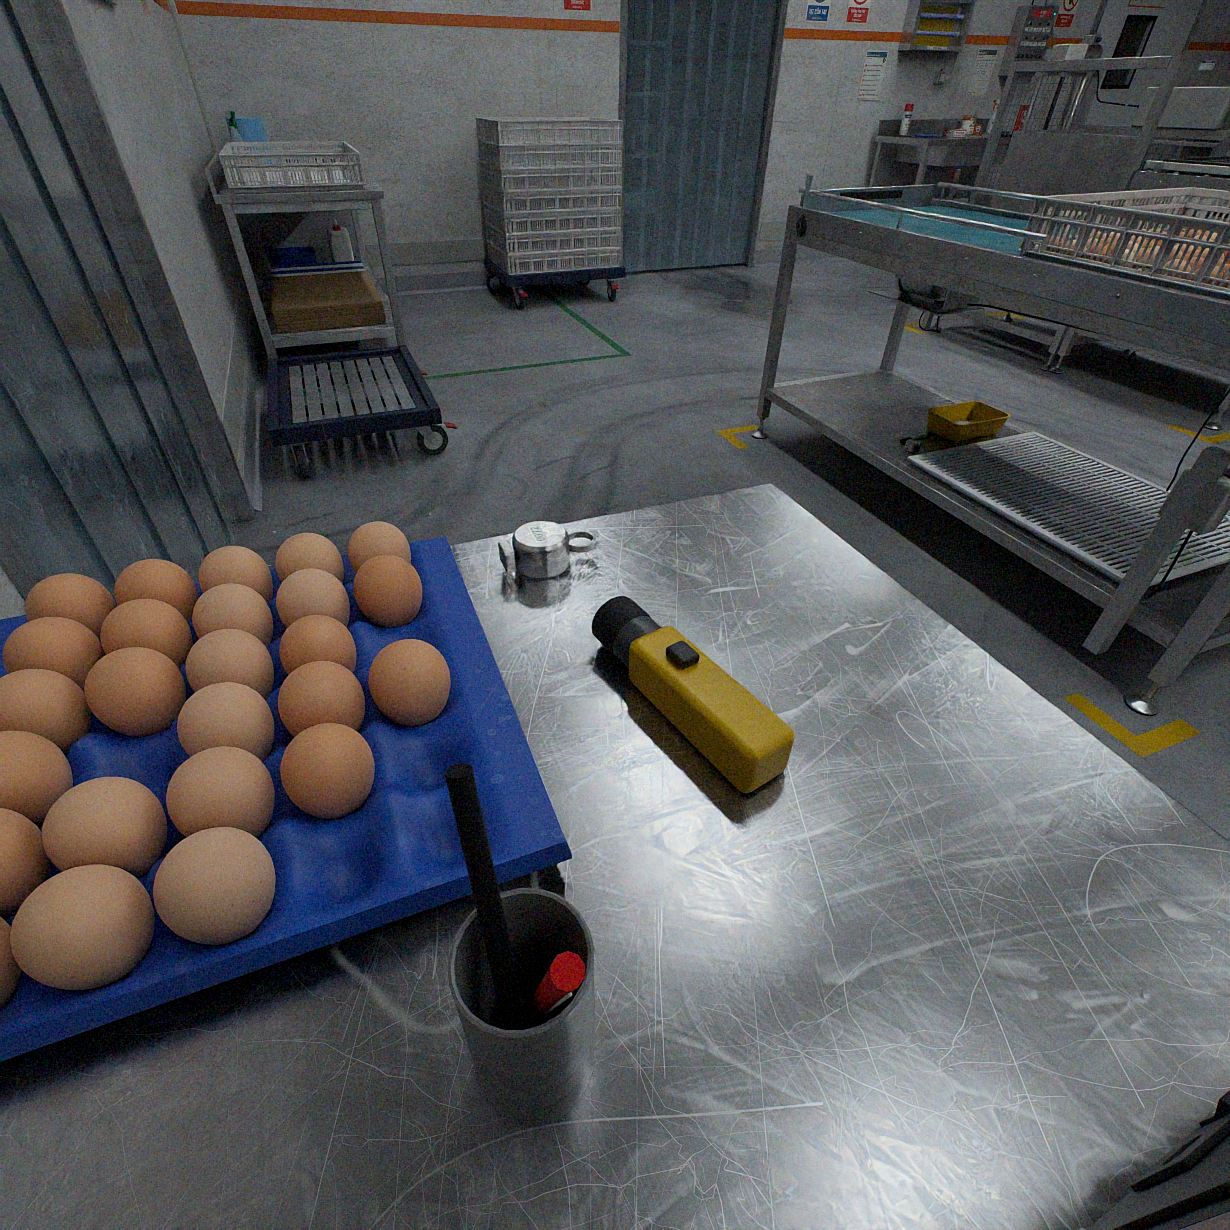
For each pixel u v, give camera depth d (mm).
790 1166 242
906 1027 278
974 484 2044
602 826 352
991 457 2193
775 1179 239
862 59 5074
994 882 329
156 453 2723
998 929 311
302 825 319
